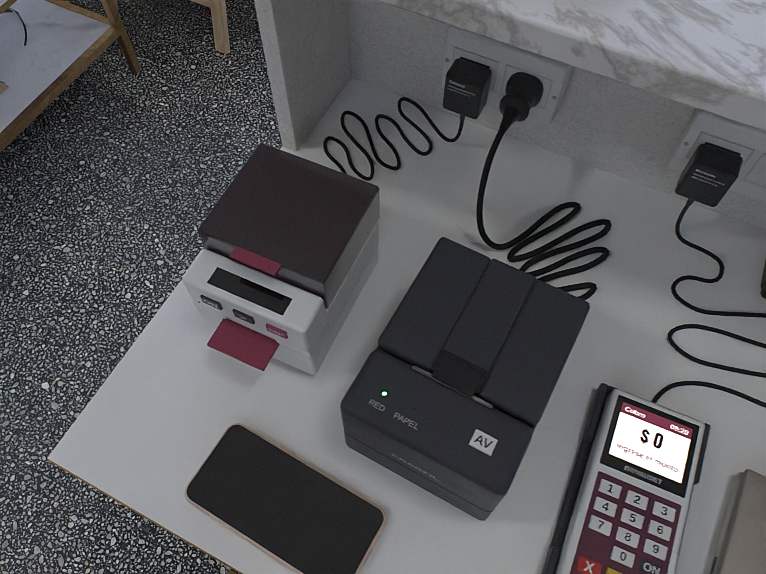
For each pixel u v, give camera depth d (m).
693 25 0.430
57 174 1.700
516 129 0.699
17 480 1.318
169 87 1.851
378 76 0.733
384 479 0.532
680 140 0.591
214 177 1.693
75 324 1.488
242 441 0.537
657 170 0.654
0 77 1.650
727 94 0.408
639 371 0.578
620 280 0.623
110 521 1.279
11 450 1.347
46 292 1.529
